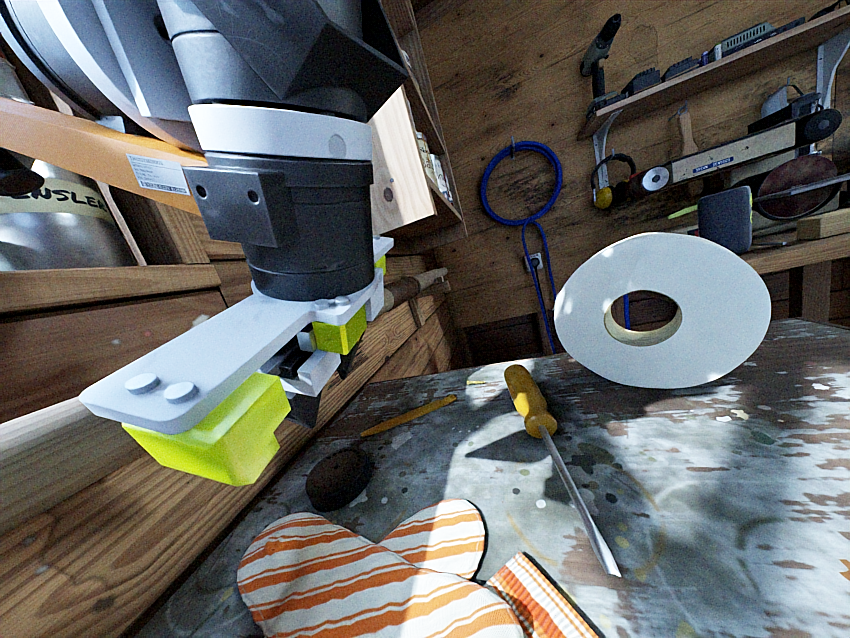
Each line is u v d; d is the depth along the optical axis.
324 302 0.096
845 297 1.024
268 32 0.056
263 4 0.053
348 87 0.075
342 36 0.059
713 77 0.802
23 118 0.084
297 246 0.088
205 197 0.073
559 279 1.181
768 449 0.159
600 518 0.149
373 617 0.129
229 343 0.076
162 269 0.218
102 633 0.156
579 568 0.130
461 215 0.811
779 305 1.084
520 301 1.254
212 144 0.073
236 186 0.069
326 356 0.108
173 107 0.082
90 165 0.091
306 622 0.135
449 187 0.740
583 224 1.096
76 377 0.168
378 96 0.087
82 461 0.105
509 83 1.028
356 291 0.109
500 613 0.112
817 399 0.182
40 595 0.141
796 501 0.131
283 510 0.226
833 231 0.517
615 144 0.995
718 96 0.887
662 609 0.109
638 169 0.998
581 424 0.223
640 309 1.223
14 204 0.167
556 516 0.156
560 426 0.228
